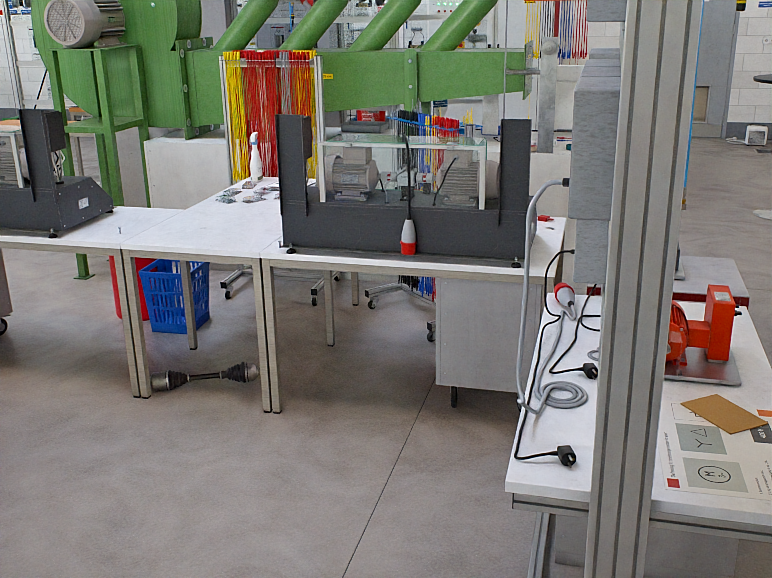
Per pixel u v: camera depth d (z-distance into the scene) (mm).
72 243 3636
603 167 1544
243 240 3585
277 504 3017
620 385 1614
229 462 3293
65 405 3777
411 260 3278
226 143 4956
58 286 5335
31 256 5965
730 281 3070
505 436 3447
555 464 1855
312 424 3572
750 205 6990
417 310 4825
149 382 3819
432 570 2658
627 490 1684
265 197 4335
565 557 2664
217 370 4101
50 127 3589
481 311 3467
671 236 1496
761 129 9470
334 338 4357
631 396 1621
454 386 3671
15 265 5771
